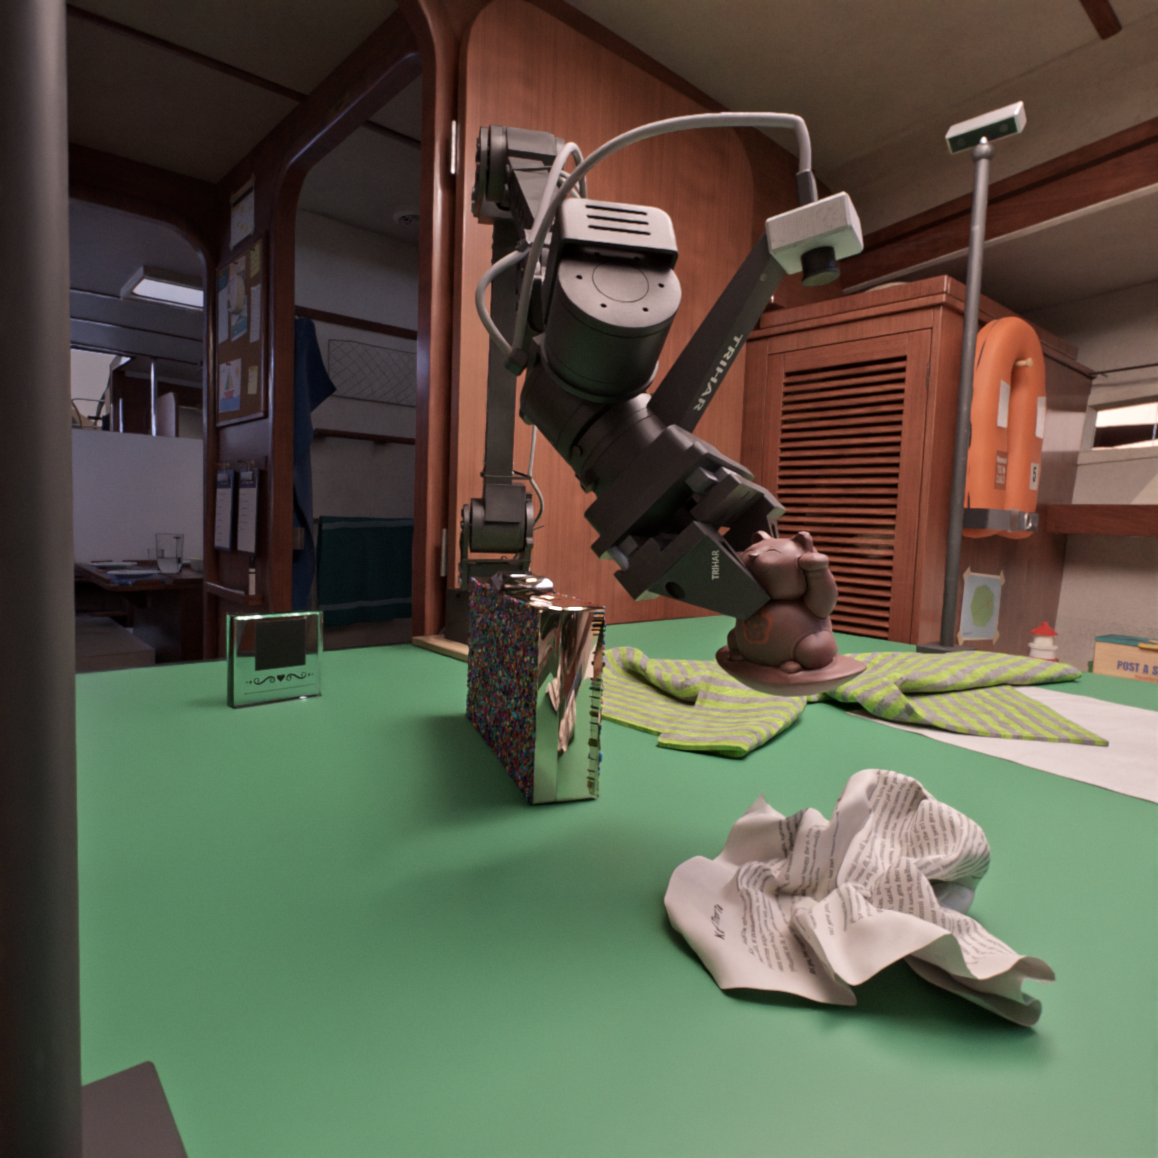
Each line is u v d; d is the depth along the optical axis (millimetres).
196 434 7431
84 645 3114
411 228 2553
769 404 1724
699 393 366
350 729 595
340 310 2650
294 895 338
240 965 285
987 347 1438
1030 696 801
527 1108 222
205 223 2348
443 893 345
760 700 660
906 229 1881
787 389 1689
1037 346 1541
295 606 2137
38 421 161
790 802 473
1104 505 1775
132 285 3472
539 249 369
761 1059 246
